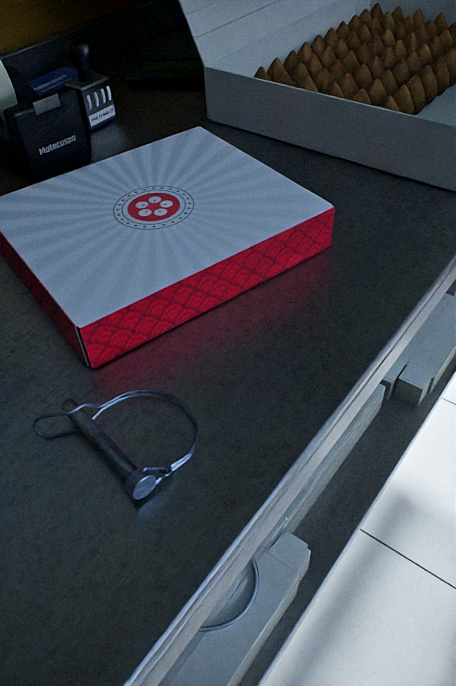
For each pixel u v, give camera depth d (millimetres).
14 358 403
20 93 611
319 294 438
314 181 561
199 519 309
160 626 271
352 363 386
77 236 436
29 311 439
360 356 391
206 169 502
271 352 396
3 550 302
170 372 387
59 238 435
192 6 605
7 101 603
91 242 429
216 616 757
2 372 394
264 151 610
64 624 274
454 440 1371
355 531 906
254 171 496
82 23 827
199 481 326
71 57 611
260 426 352
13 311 440
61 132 572
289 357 392
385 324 412
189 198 468
